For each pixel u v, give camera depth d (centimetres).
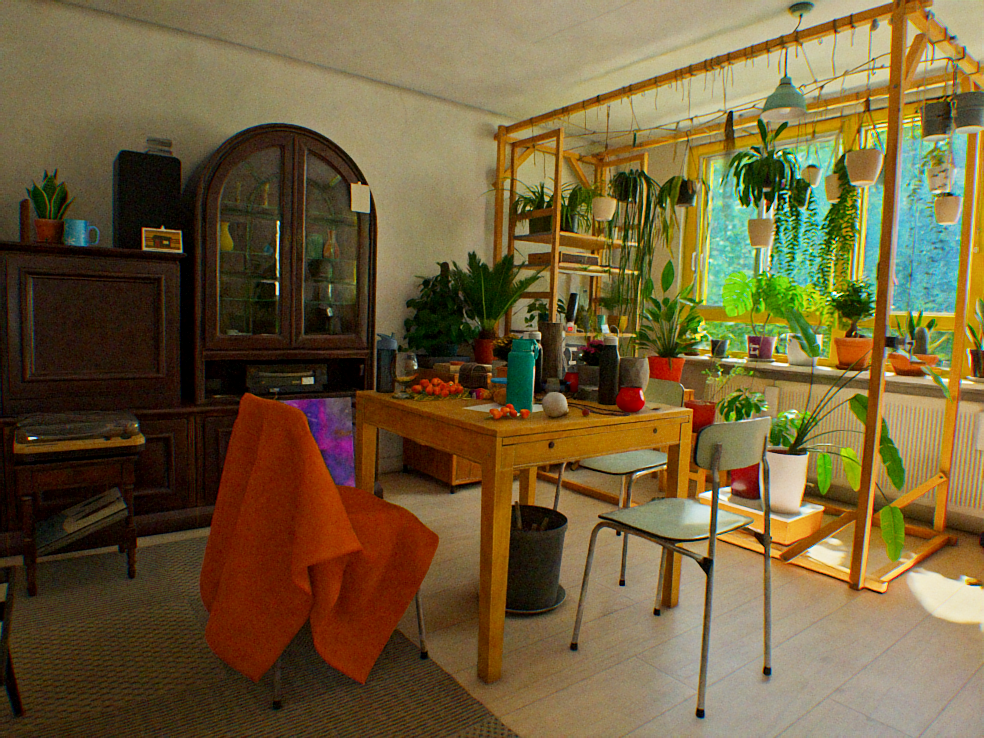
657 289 489.0
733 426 168.0
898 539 255.9
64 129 287.9
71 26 284.7
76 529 217.8
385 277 399.6
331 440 326.9
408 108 397.9
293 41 325.8
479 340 385.2
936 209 255.3
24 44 274.2
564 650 199.2
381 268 397.3
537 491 382.2
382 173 391.4
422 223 412.2
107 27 293.8
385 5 284.2
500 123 442.7
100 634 192.9
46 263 253.2
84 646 185.2
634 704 171.2
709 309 459.0
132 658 180.8
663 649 201.3
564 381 249.3
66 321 260.5
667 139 427.9
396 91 391.6
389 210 396.8
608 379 227.8
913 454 335.9
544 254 416.8
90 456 225.3
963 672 187.9
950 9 257.7
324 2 282.2
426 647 190.2
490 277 360.7
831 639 209.2
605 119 441.9
